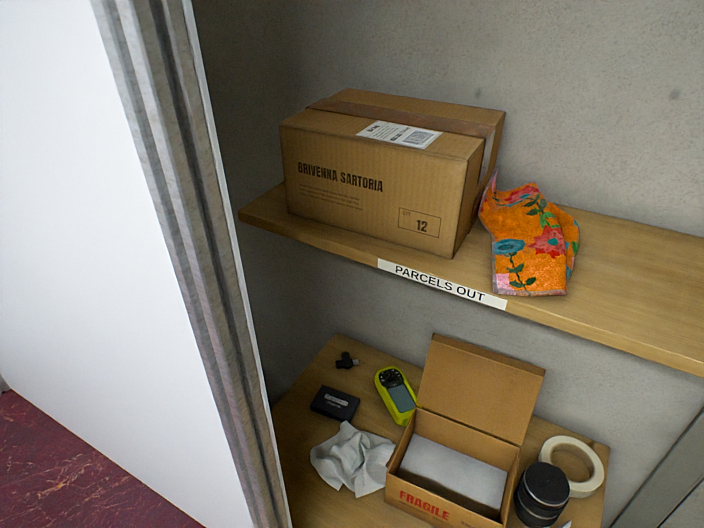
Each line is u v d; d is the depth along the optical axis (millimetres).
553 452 893
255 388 391
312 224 647
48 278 524
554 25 579
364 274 1003
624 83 574
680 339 464
